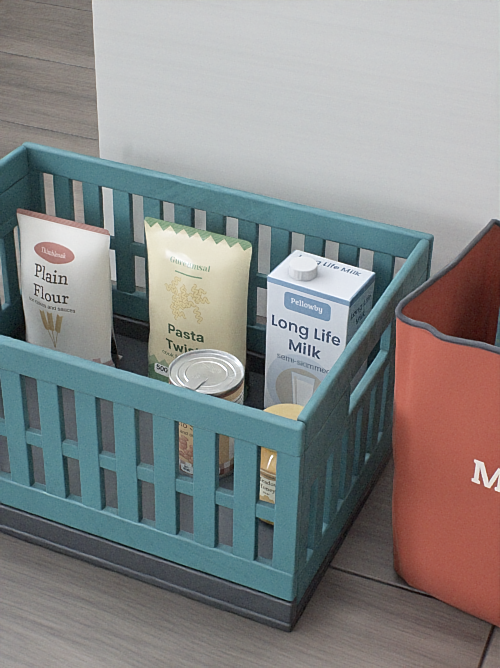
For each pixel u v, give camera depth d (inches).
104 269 54.72
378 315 46.17
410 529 45.89
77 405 44.40
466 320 47.35
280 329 51.94
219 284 52.80
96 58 58.69
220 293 52.94
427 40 52.17
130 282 58.50
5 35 92.25
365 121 55.12
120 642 45.39
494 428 41.51
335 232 52.45
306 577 45.88
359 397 46.66
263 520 49.68
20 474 47.56
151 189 55.24
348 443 46.83
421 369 41.94
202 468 43.42
